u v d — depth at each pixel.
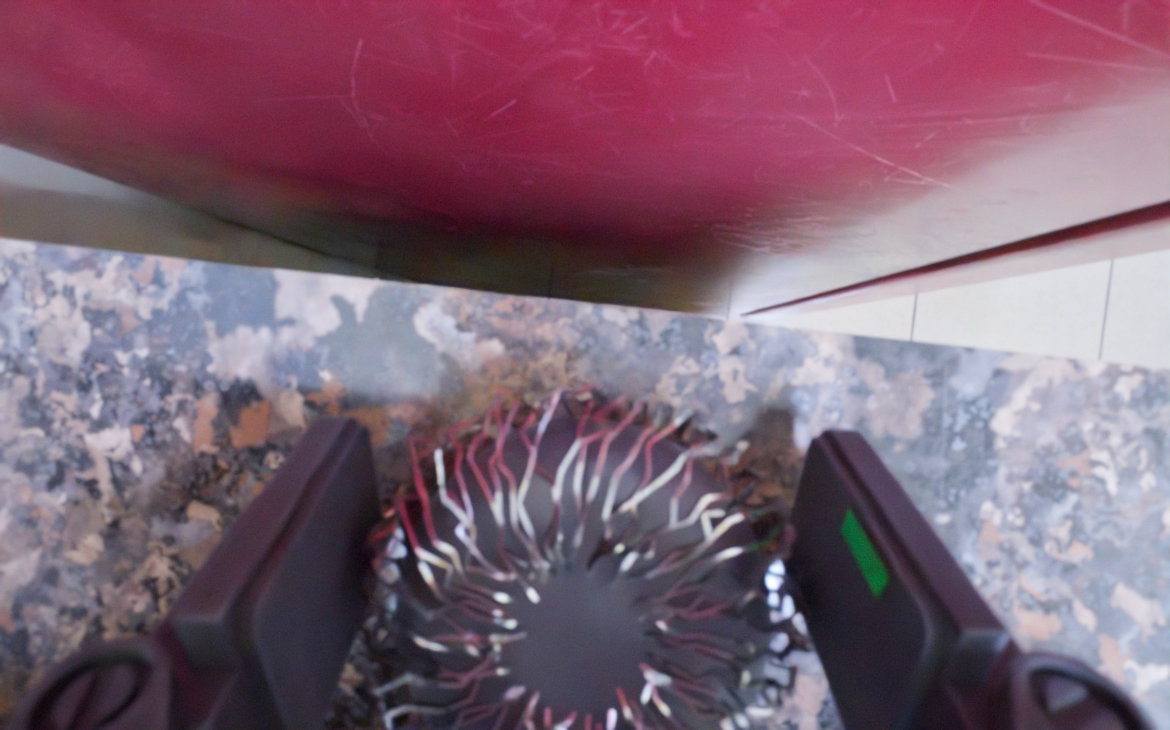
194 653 0.061
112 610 0.119
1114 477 0.110
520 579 0.082
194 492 0.118
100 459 0.119
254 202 0.379
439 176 0.262
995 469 0.111
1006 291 0.943
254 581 0.064
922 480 0.112
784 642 0.113
